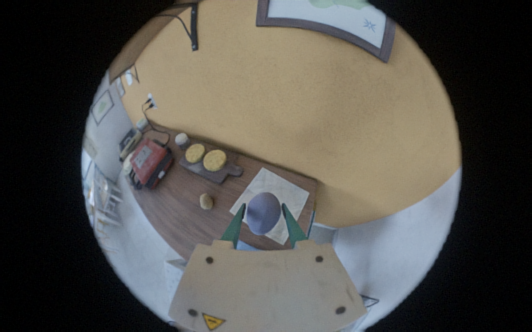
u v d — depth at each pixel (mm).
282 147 360
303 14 61
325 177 400
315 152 324
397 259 192
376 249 404
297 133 295
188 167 378
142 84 256
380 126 173
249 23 96
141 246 552
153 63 157
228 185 374
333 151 294
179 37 99
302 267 58
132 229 616
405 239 221
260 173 411
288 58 152
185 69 203
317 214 792
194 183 362
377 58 75
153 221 245
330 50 111
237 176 386
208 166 366
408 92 75
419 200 224
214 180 363
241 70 196
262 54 156
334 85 163
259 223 155
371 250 441
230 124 355
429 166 118
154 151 315
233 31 113
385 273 201
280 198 364
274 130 316
